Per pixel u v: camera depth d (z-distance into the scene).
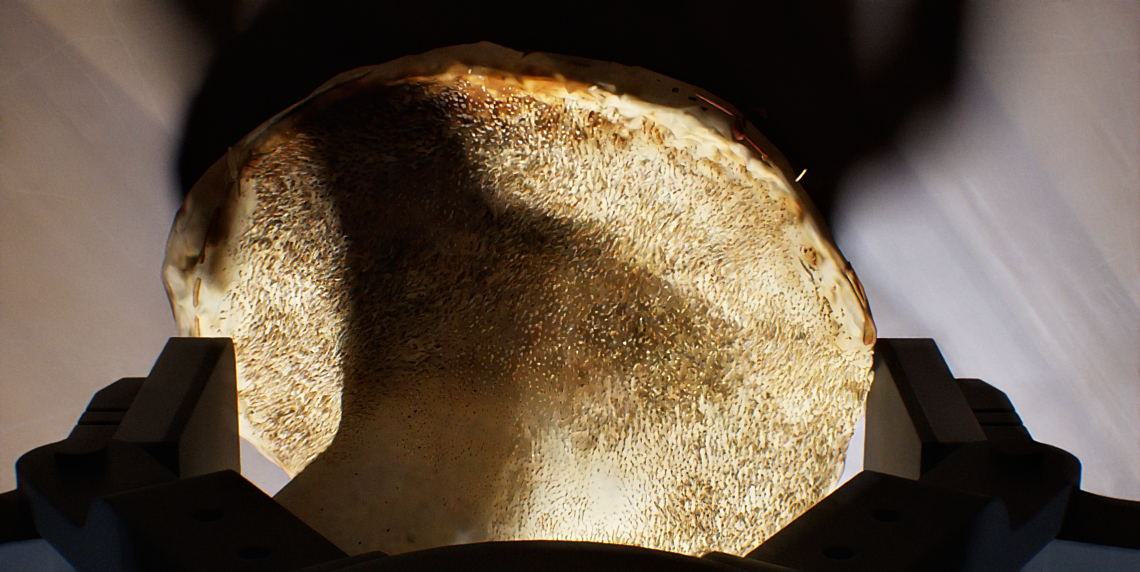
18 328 0.282
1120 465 0.279
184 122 0.265
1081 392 0.274
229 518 0.175
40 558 0.197
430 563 0.118
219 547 0.169
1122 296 0.267
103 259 0.276
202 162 0.268
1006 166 0.260
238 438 0.248
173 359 0.233
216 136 0.266
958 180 0.261
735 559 0.162
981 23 0.251
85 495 0.193
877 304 0.270
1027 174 0.260
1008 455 0.200
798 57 0.255
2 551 0.195
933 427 0.214
